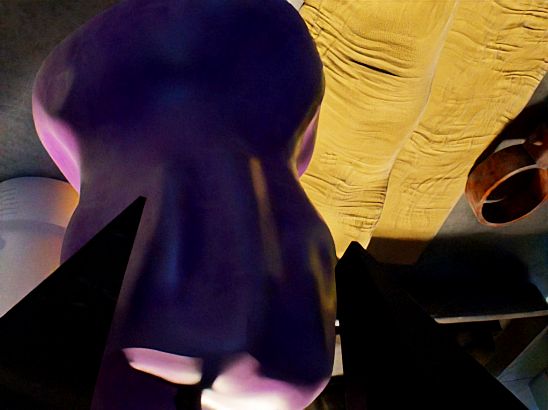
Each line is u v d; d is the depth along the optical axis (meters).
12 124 0.375
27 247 0.353
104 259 0.104
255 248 0.128
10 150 0.386
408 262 0.507
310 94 0.181
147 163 0.147
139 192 0.140
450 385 0.100
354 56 0.368
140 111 0.161
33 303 0.087
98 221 0.142
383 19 0.360
